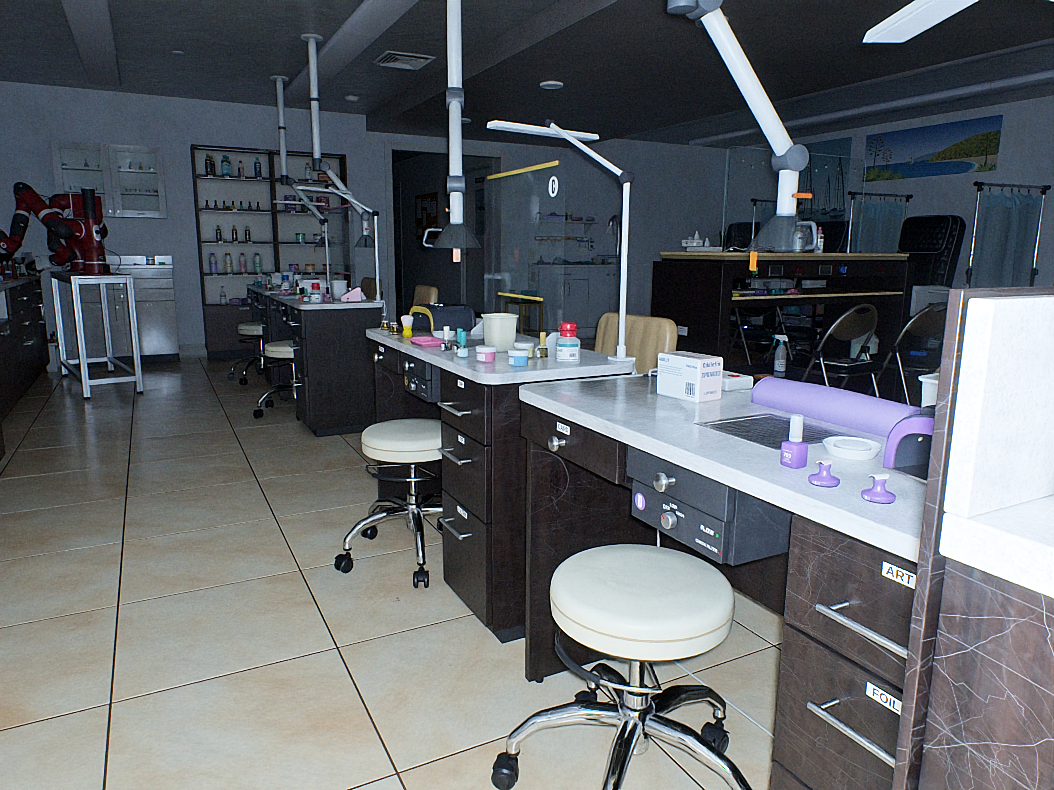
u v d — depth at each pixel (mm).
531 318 8568
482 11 4130
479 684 1790
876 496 893
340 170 7306
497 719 1657
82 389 5060
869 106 6689
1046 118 6274
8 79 5916
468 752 1548
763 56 4440
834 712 910
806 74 4884
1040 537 431
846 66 4665
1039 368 469
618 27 3883
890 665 833
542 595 1754
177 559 2491
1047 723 435
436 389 2211
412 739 1587
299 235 7106
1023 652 444
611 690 1482
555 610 1315
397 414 2873
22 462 3590
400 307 12070
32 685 1772
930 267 6782
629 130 7231
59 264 5202
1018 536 433
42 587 2280
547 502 1715
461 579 2059
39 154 6175
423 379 2235
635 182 9040
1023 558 430
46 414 4613
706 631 1219
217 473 3440
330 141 7262
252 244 6892
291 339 5003
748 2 3476
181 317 6898
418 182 10648
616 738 1316
